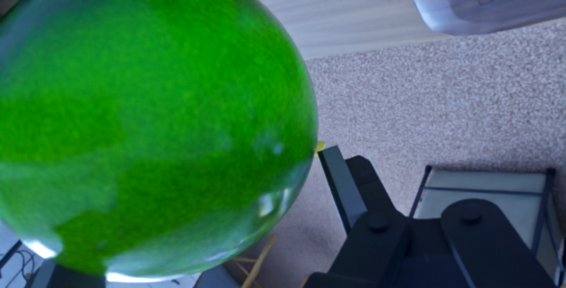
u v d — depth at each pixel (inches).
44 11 4.52
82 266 4.98
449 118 59.55
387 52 56.22
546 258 59.72
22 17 4.60
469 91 55.45
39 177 4.34
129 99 4.21
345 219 4.87
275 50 5.07
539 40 47.87
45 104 4.23
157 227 4.58
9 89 4.35
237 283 137.01
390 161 70.09
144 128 4.24
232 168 4.63
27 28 4.48
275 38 5.18
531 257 3.78
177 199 4.49
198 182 4.50
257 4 5.34
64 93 4.21
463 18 10.36
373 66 58.57
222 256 5.41
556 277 69.07
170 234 4.67
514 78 51.93
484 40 50.16
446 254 4.31
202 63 4.43
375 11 13.20
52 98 4.22
